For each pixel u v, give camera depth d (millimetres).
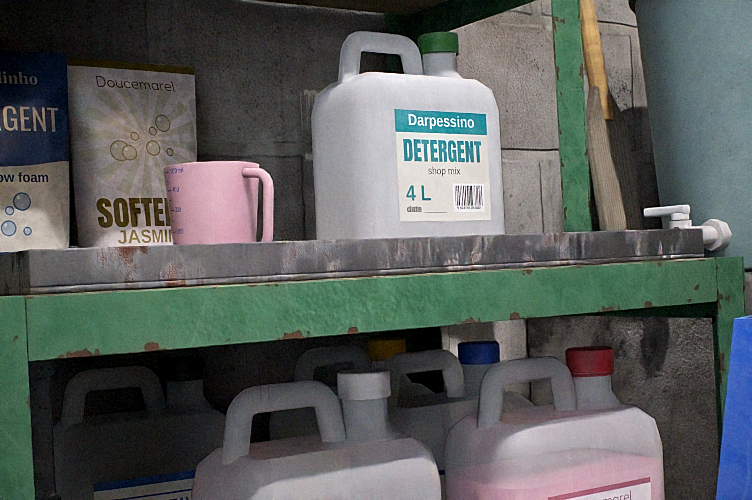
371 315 777
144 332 685
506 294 845
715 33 1256
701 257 982
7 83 1051
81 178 1106
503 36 1554
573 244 896
